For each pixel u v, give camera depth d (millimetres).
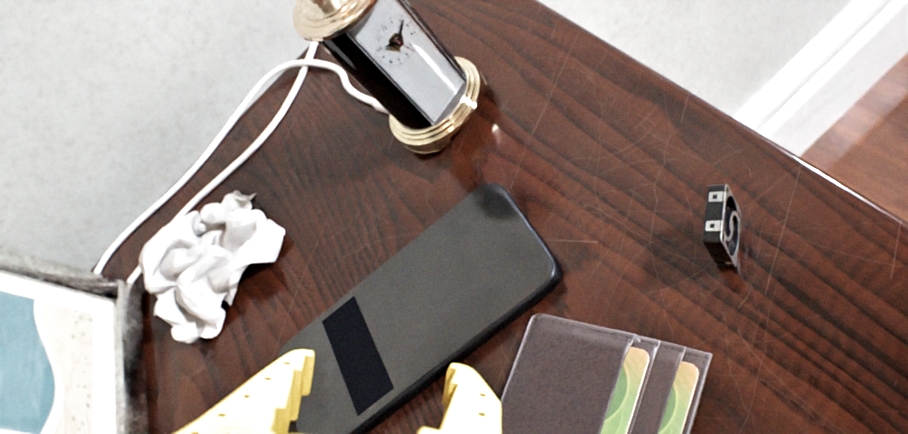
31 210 659
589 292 325
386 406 342
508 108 402
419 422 339
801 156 1228
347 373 362
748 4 982
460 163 401
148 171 693
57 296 449
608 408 291
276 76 704
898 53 1205
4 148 619
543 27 417
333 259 418
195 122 689
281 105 516
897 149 1152
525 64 411
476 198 371
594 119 368
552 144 374
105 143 658
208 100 684
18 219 657
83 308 456
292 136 492
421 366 341
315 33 343
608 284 322
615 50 382
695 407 277
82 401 413
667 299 305
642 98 359
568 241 343
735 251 296
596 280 326
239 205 465
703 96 1043
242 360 418
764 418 266
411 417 343
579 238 340
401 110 389
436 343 343
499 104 407
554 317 325
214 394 417
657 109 351
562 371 309
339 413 353
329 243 426
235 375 415
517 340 332
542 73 401
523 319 336
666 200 326
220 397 413
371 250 406
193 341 438
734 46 1016
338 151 460
